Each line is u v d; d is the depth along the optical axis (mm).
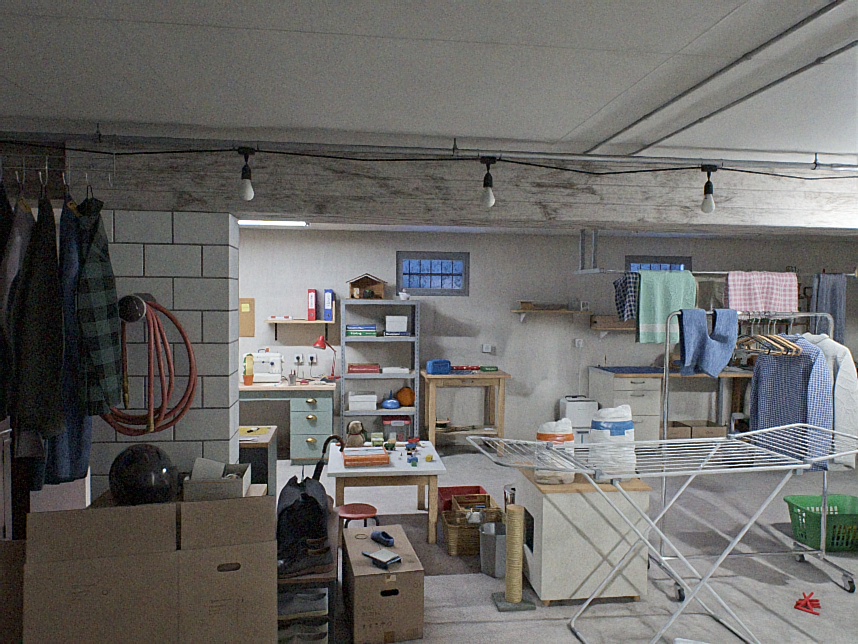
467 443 6852
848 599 3394
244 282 6492
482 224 3327
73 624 2322
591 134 2625
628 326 6705
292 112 2353
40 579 2302
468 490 4827
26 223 2433
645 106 2236
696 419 7166
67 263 2400
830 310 4407
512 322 6856
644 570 3327
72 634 2320
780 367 3643
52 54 1805
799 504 4344
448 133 2633
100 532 2354
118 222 2876
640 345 7047
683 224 3235
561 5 1470
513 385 6887
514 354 6874
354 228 6385
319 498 3002
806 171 3247
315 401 5906
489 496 4488
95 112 2380
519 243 6829
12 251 2362
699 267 7093
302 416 5911
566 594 3280
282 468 5844
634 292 4596
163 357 2926
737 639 2983
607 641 2954
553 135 2648
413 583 2934
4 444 2892
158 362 2801
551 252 6877
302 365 6600
